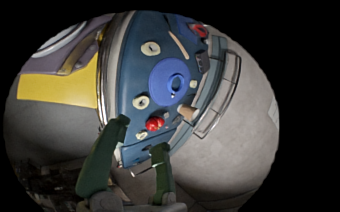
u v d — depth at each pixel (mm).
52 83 142
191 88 387
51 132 665
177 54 175
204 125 630
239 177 226
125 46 114
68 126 813
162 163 93
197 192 733
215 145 557
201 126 661
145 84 235
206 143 644
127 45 110
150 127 341
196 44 128
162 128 535
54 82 146
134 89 231
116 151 584
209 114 557
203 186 655
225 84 319
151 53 137
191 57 203
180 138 905
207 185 599
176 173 1135
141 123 374
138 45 113
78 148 1152
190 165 864
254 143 176
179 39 106
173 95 313
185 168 948
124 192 950
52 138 714
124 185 1074
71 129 869
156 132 531
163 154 100
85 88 259
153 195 57
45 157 714
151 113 361
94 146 50
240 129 317
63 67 68
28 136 349
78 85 230
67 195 474
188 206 625
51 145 744
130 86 216
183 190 1001
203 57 178
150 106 325
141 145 554
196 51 173
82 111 824
